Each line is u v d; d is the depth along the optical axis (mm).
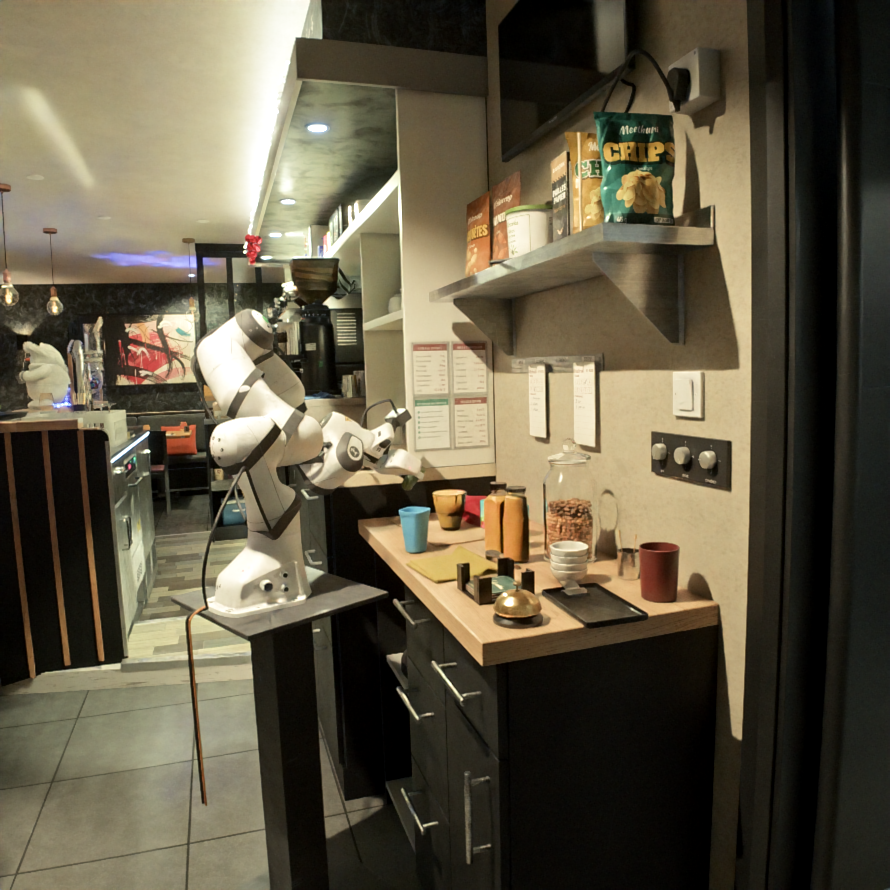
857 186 964
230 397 1464
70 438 2865
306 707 1505
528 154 1826
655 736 1193
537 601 1149
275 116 3037
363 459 1799
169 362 8171
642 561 1235
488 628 1133
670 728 1201
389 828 1989
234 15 2144
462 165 2065
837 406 1015
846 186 971
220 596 1407
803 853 1117
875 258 982
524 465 1978
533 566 1483
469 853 1147
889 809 1100
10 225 4816
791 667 1067
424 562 1507
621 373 1472
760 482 1079
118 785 2221
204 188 4151
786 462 1044
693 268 1226
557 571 1340
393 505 2091
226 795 2165
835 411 1023
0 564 2819
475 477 2165
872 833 1093
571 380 1684
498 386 2126
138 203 4422
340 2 1898
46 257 6118
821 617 1077
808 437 1036
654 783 1202
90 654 2960
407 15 1958
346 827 1998
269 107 2929
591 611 1186
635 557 1356
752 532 1102
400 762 2109
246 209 4728
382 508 2081
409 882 1764
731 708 1194
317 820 1539
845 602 1027
